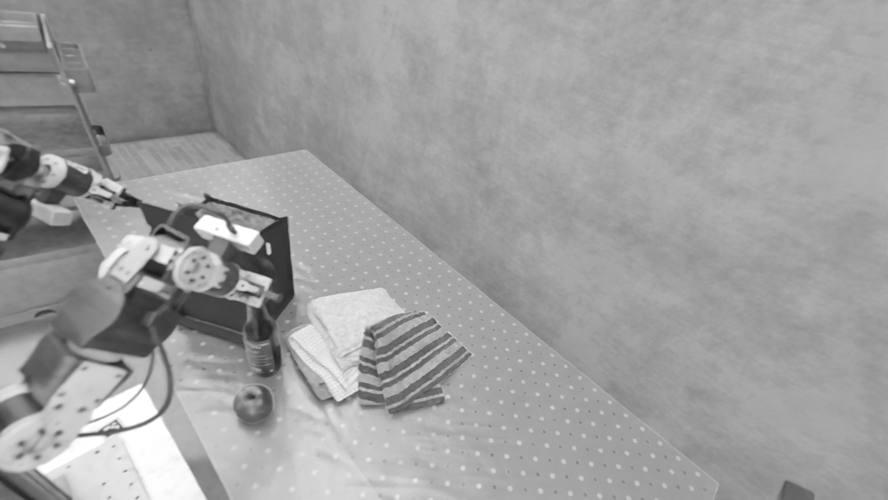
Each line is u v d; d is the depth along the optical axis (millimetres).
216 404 720
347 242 1144
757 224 813
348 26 1490
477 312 1029
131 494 798
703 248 901
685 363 1030
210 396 729
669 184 903
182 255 457
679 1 773
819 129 702
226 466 647
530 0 974
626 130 926
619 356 1167
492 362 915
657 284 1007
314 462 677
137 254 439
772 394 911
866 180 685
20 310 1394
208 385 744
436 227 1552
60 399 404
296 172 1384
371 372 787
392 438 735
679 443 1130
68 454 840
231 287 562
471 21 1111
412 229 1669
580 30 918
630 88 888
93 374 420
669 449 829
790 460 937
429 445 738
